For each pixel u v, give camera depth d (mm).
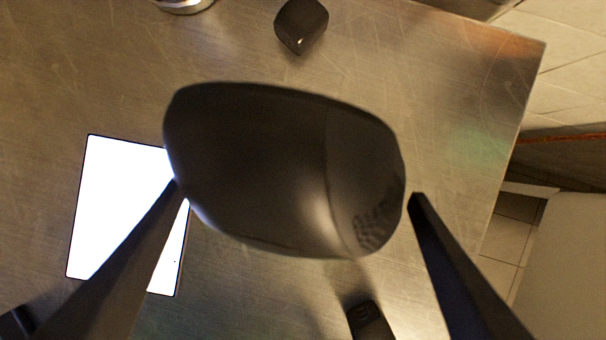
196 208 76
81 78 307
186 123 59
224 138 55
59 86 307
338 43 305
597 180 1146
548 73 475
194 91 60
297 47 278
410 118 309
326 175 55
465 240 315
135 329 319
